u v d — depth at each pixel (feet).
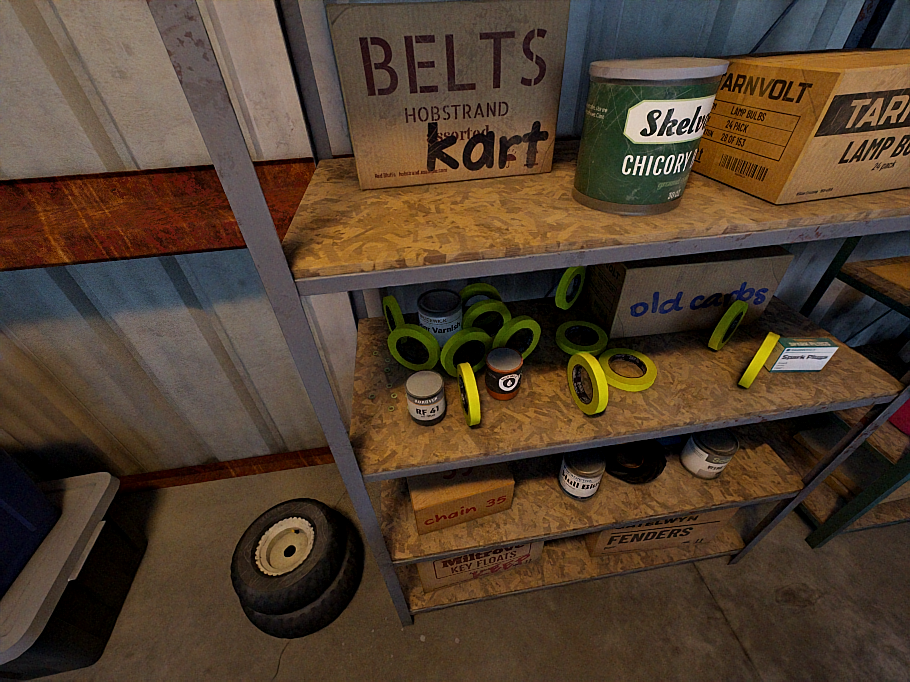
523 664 3.920
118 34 2.705
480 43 1.833
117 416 4.880
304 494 5.439
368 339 3.343
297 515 4.258
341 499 5.361
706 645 3.986
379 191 2.141
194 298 4.113
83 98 2.958
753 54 1.986
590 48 3.255
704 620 4.149
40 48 2.706
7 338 4.090
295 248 1.619
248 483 5.603
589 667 3.884
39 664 3.673
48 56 2.748
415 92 1.904
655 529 3.968
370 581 4.556
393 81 1.860
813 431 5.139
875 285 3.712
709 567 4.543
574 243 1.586
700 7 3.109
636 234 1.606
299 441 5.684
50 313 3.904
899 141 1.692
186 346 4.390
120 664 4.039
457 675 3.872
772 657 3.894
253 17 2.764
